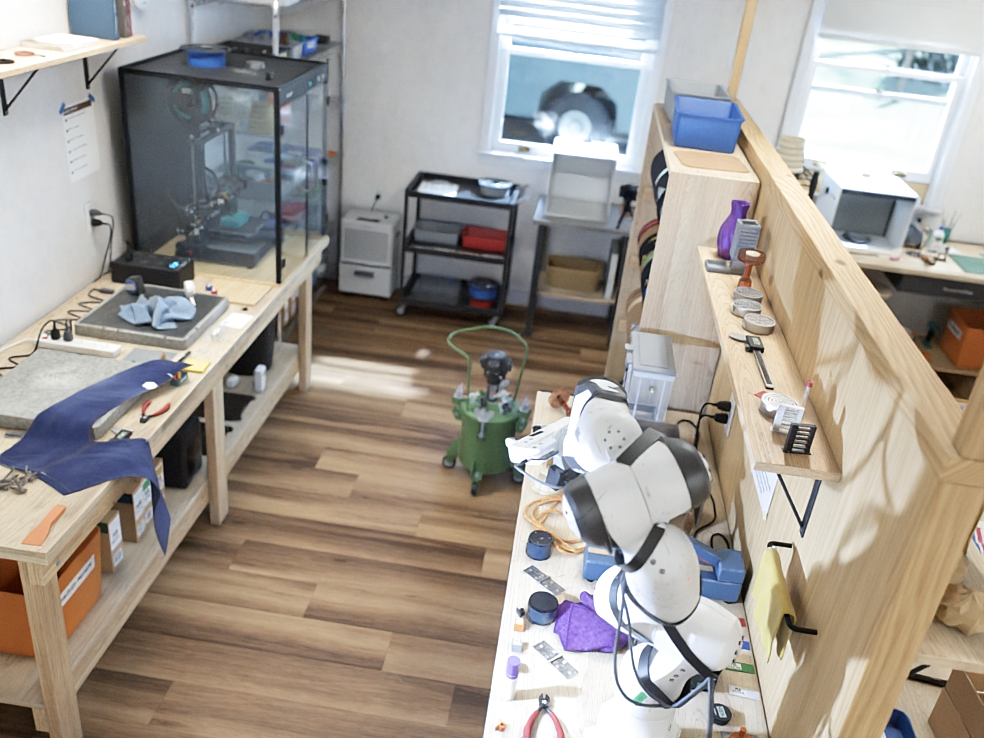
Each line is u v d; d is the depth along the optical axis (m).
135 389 2.733
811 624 1.582
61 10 3.067
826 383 1.694
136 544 3.038
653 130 3.555
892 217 5.072
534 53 5.102
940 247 5.078
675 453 1.268
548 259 5.405
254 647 2.971
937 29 4.743
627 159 5.309
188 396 2.833
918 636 1.278
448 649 3.051
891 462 1.334
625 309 3.912
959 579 1.428
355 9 5.081
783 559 1.805
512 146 5.355
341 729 2.716
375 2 5.051
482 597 3.298
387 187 5.531
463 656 3.030
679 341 2.781
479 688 2.913
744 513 2.180
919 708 1.826
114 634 2.797
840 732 1.379
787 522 1.815
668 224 2.618
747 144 2.811
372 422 4.313
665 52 4.988
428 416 4.416
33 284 3.137
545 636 1.900
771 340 2.020
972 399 1.135
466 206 5.526
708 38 4.929
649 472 1.255
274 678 2.864
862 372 1.511
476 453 3.830
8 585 2.661
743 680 1.845
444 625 3.151
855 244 4.970
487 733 1.662
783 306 2.096
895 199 4.768
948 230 5.141
